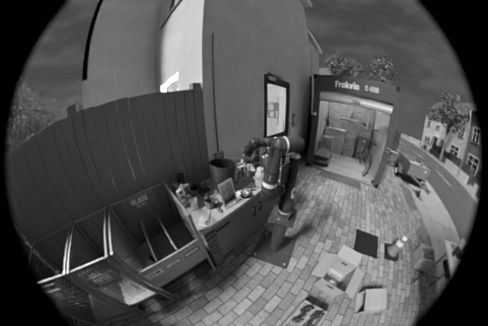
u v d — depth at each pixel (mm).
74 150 440
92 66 989
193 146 1279
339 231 1475
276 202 1848
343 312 462
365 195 2066
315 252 1271
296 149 773
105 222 549
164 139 1032
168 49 1448
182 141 1170
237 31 1142
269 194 893
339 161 3639
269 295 872
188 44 1076
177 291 850
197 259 903
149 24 1418
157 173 1057
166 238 1106
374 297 371
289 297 817
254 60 1503
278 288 935
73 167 447
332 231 1509
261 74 1686
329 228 1570
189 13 877
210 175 1541
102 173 662
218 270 1162
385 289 365
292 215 1115
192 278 1033
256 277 1083
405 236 636
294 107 2776
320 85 2521
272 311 701
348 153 3967
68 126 361
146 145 921
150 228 1074
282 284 973
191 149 1271
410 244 671
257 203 1400
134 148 849
